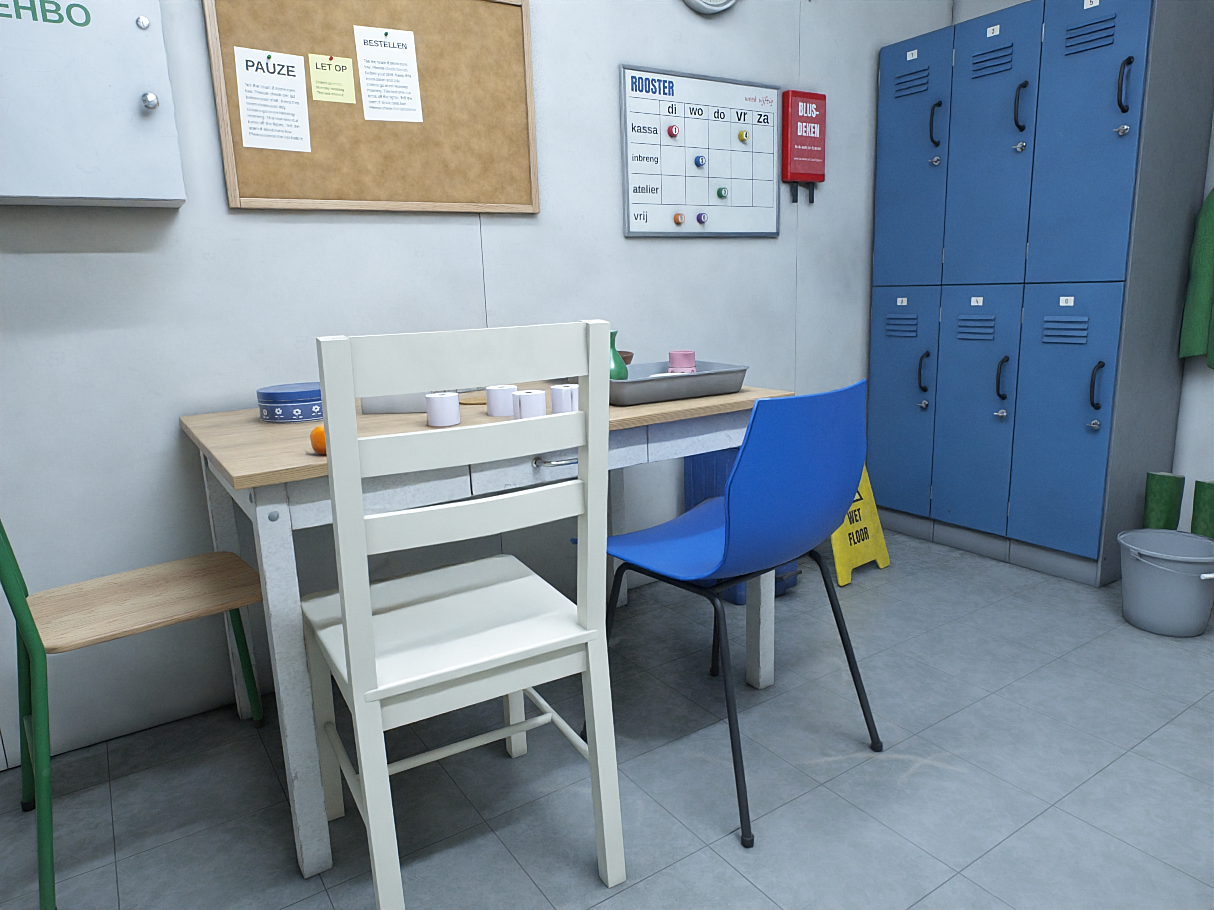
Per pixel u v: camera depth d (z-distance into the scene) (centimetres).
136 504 180.1
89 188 154.1
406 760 136.9
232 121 177.6
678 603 251.1
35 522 170.2
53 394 168.4
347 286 198.3
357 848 146.0
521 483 150.9
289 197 186.5
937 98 270.1
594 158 231.2
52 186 150.9
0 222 159.2
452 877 137.9
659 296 251.6
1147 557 214.8
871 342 307.0
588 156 230.0
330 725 148.7
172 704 190.9
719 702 191.6
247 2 175.7
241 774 169.9
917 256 285.1
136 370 176.1
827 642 220.7
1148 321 241.1
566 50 221.1
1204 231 242.8
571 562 248.7
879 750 169.1
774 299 279.2
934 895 130.0
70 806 161.3
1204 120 241.0
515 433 112.0
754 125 260.4
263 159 182.2
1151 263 236.4
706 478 249.9
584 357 115.0
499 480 148.2
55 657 176.0
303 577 203.4
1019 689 192.4
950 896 129.6
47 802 128.8
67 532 173.7
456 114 205.3
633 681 203.2
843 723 180.7
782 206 274.5
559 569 246.6
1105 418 240.0
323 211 192.5
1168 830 142.8
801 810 151.8
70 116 150.8
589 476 120.3
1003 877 133.2
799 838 144.3
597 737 130.5
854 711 185.4
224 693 197.1
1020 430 262.6
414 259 206.6
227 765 173.3
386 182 198.2
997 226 259.1
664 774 164.4
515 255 222.1
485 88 208.5
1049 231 245.7
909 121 280.0
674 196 247.2
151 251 174.2
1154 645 211.9
